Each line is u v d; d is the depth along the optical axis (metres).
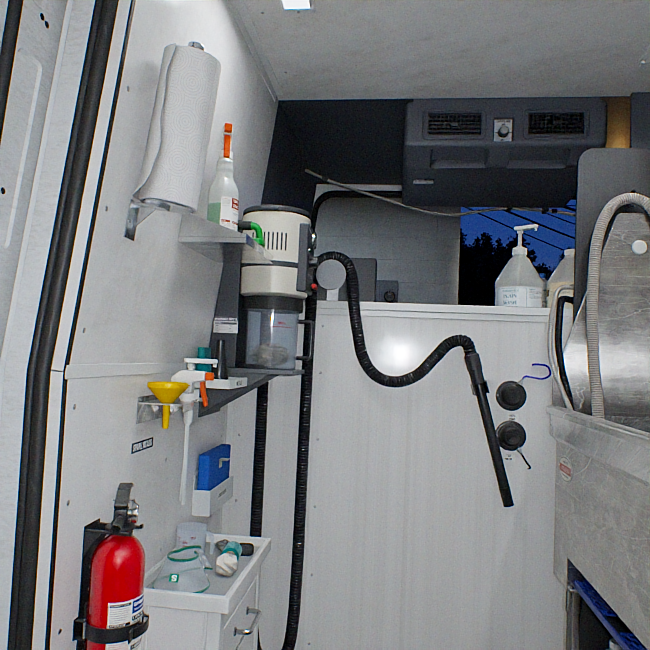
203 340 1.621
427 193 2.220
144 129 1.098
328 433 1.862
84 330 0.999
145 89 1.078
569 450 1.606
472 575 1.783
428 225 5.849
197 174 1.078
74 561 1.014
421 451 1.823
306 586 1.843
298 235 1.652
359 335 1.806
